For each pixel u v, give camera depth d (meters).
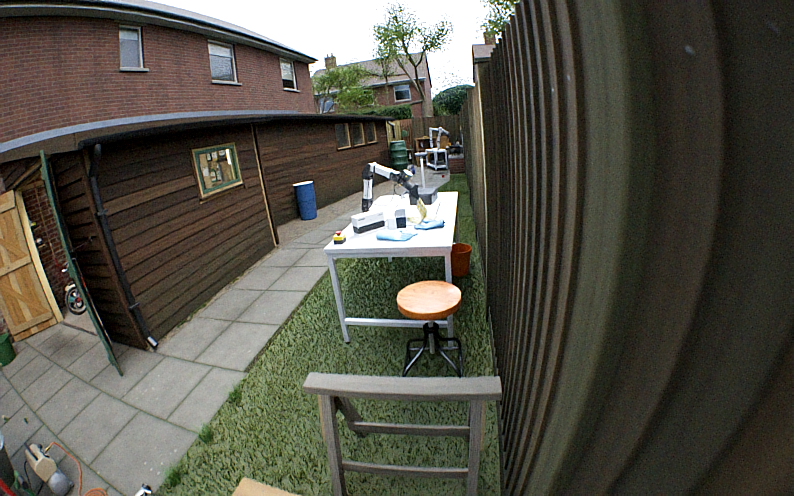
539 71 0.598
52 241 3.351
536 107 0.671
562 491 0.460
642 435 0.235
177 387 2.013
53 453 1.197
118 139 1.979
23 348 2.377
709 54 0.125
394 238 2.105
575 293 0.513
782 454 0.058
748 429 0.100
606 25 0.239
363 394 1.126
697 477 0.129
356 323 2.318
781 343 0.084
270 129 5.594
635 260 0.294
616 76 0.249
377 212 2.330
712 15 0.106
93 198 1.950
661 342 0.231
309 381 1.196
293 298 3.214
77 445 1.339
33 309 2.697
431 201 2.892
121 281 2.203
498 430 1.468
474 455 1.055
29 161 2.059
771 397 0.087
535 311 0.824
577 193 0.461
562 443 0.434
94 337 2.687
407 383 1.137
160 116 5.475
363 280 3.362
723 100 0.127
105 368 2.189
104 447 1.390
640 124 0.246
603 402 0.369
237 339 2.588
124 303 2.254
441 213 2.608
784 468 0.052
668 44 0.179
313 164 6.719
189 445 1.523
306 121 6.374
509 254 1.305
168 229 2.818
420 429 1.363
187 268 3.066
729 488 0.094
